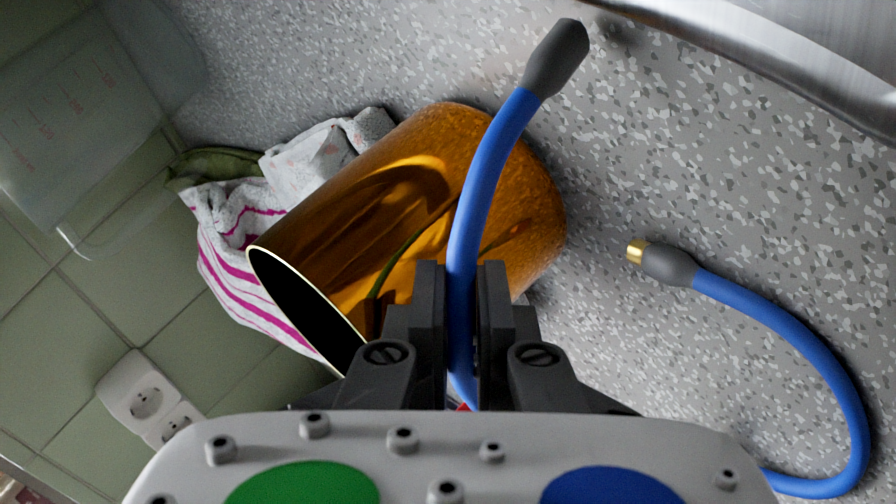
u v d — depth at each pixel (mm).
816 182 117
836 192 114
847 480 171
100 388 659
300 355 861
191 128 495
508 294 141
